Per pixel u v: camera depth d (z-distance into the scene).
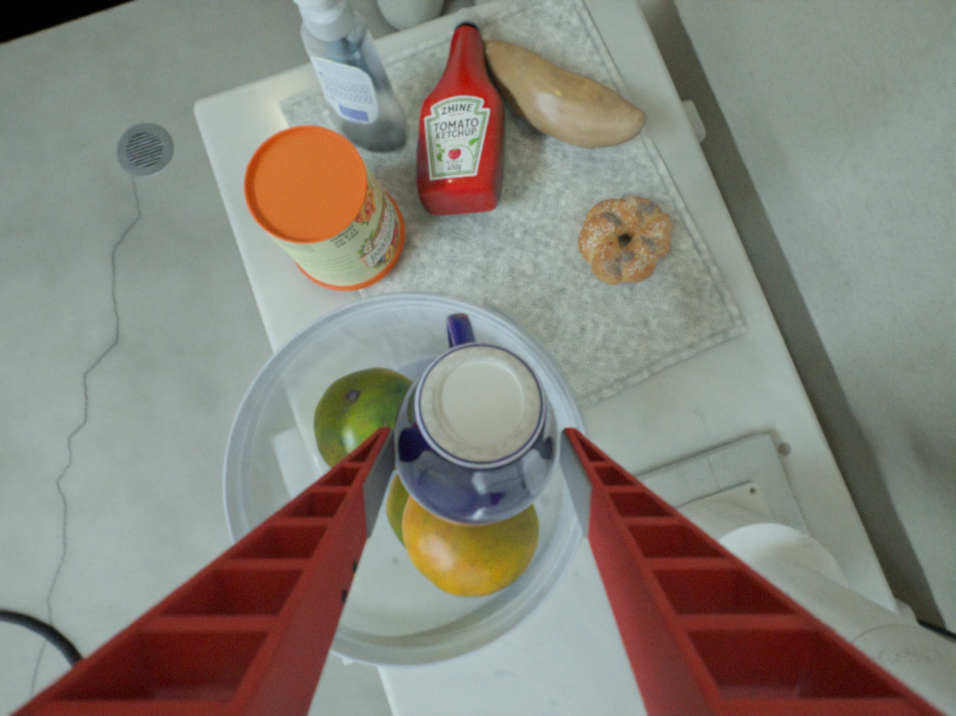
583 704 0.396
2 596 1.212
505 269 0.426
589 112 0.382
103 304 1.283
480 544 0.215
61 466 1.243
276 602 0.079
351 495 0.101
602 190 0.433
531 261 0.427
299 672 0.069
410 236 0.428
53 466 1.243
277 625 0.065
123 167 1.317
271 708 0.060
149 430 1.253
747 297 0.429
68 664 1.198
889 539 0.532
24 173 1.316
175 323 1.279
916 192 0.372
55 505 1.234
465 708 0.395
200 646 0.065
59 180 1.315
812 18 0.404
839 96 0.405
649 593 0.072
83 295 1.285
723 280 0.430
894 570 0.541
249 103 0.444
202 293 1.287
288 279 0.428
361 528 0.106
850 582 0.407
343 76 0.340
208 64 1.349
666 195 0.433
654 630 0.069
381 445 0.128
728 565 0.078
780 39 0.441
